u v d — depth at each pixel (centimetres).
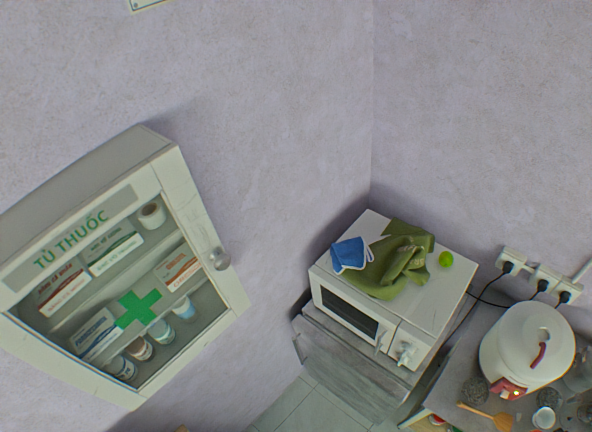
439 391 86.1
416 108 90.3
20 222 31.8
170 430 92.0
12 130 31.6
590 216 66.7
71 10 30.8
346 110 90.7
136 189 36.8
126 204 36.5
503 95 68.7
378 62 89.2
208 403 104.1
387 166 113.8
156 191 39.3
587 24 44.0
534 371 66.0
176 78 48.0
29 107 32.3
